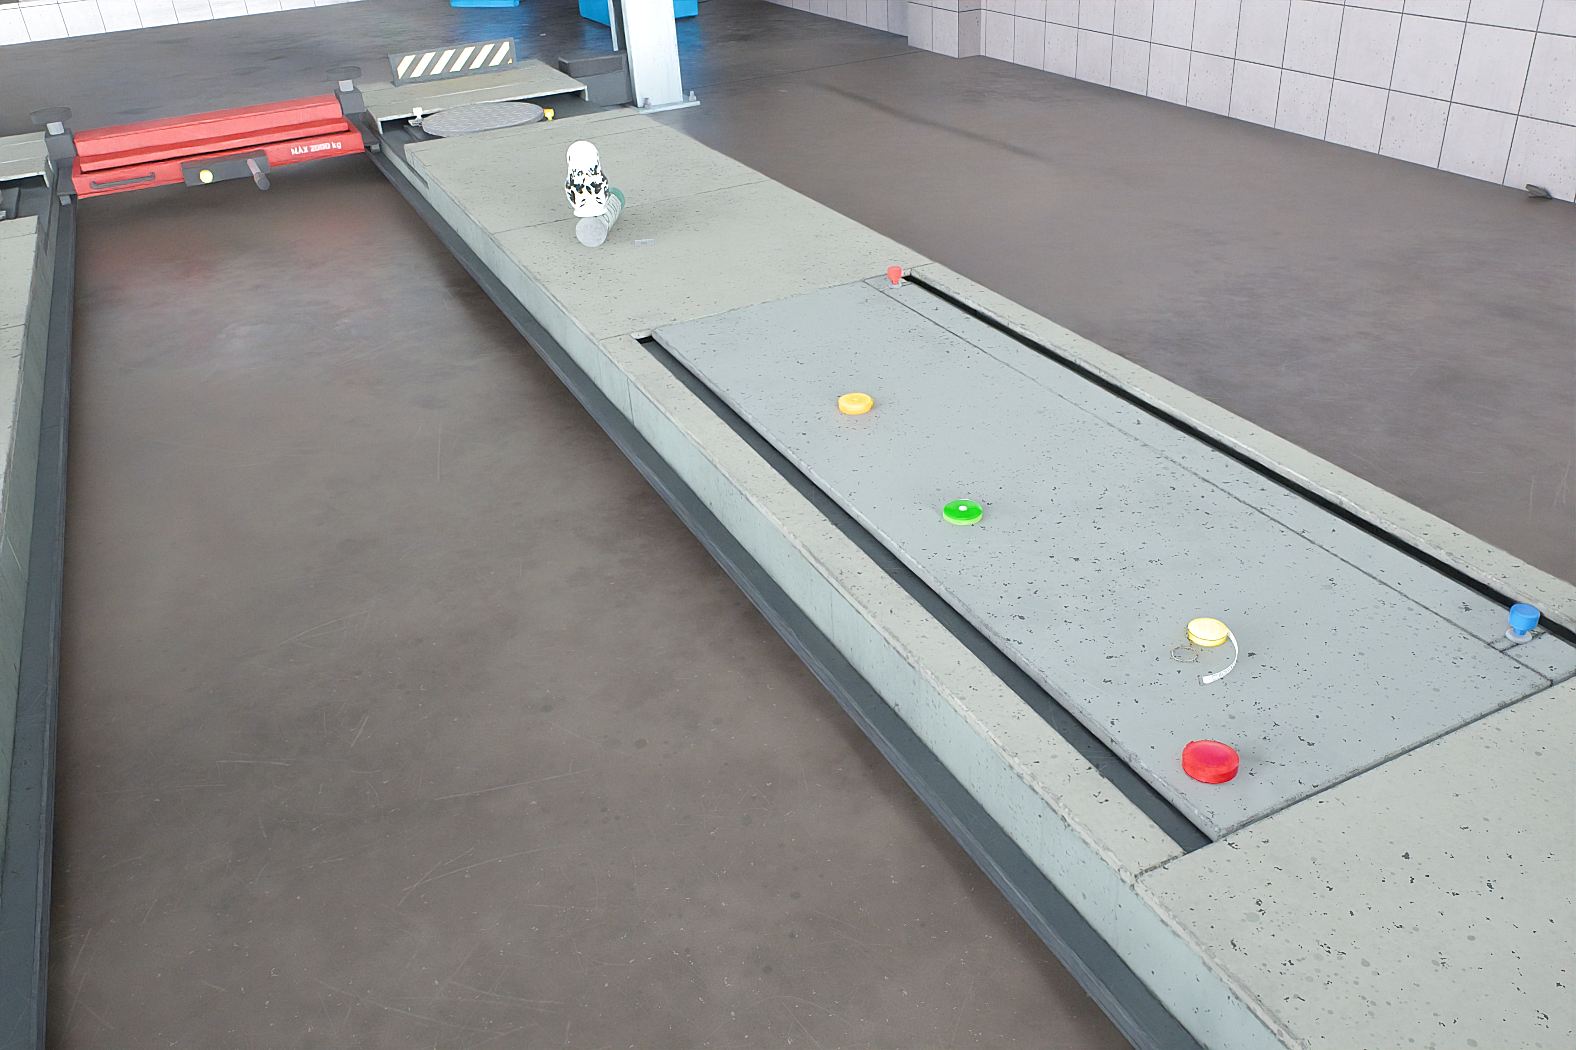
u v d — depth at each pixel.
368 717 1.653
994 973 1.240
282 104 3.968
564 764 1.548
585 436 2.338
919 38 5.403
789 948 1.282
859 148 4.023
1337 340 2.498
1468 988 0.969
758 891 1.351
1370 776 1.174
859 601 1.476
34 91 5.872
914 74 4.956
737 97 4.795
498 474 2.227
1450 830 1.110
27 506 2.004
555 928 1.324
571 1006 1.237
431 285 3.131
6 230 3.110
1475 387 2.281
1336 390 2.306
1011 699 1.304
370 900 1.374
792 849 1.401
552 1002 1.243
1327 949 1.009
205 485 2.262
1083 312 2.709
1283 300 2.696
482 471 2.241
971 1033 1.182
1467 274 2.759
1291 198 3.300
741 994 1.237
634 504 2.102
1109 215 3.273
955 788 1.349
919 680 1.379
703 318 2.295
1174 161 3.668
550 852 1.420
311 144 3.882
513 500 2.141
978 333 2.153
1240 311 2.659
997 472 1.725
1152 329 2.605
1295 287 2.757
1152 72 4.339
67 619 1.905
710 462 1.839
